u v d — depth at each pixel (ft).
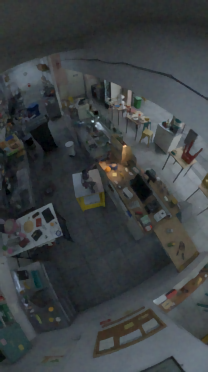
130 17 1.189
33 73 18.143
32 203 7.605
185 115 2.616
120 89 15.068
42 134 11.415
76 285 7.173
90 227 9.329
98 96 18.588
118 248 8.452
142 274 7.375
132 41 2.296
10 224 5.709
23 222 6.458
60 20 1.134
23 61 3.786
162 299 3.746
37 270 5.398
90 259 8.134
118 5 0.646
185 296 3.929
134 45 2.374
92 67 5.133
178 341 1.083
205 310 4.735
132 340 1.814
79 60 5.779
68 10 0.723
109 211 9.903
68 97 18.629
